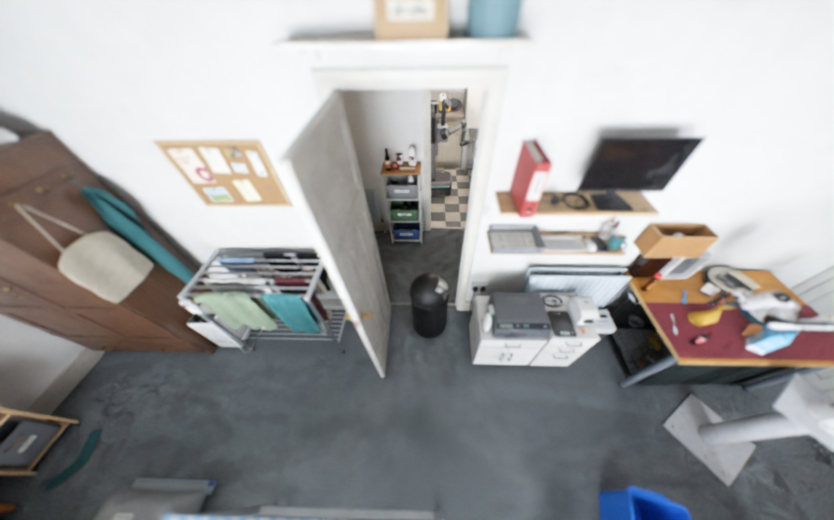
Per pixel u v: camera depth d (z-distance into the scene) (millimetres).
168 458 1903
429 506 1708
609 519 1566
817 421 1342
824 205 1621
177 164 1515
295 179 780
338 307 2738
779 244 1888
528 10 988
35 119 1350
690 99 1200
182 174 1560
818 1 949
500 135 1348
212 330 2175
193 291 2223
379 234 3551
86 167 1532
